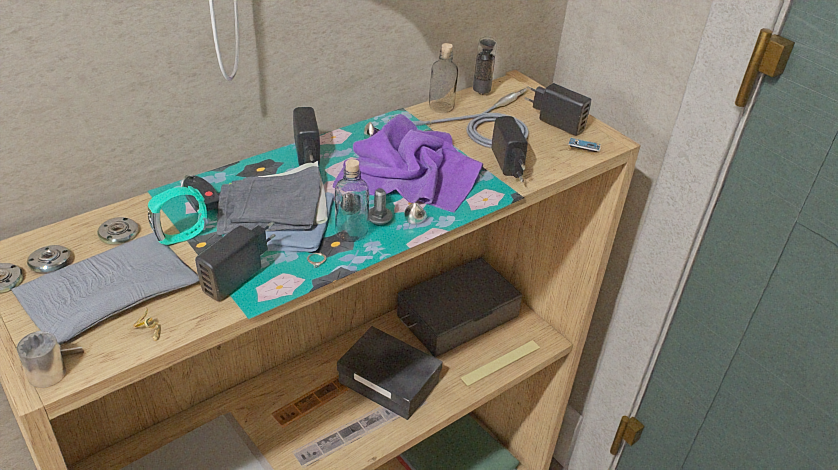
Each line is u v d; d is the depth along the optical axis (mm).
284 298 845
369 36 1093
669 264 1315
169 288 828
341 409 1249
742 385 1304
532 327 1417
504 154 1031
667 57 1191
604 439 1628
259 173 1021
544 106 1149
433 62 1198
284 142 1103
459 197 1003
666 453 1511
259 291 851
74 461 1144
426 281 1411
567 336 1397
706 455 1430
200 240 911
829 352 1149
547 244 1353
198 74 961
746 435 1335
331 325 1344
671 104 1216
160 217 940
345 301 1332
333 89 1105
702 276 1287
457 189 1014
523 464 1676
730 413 1347
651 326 1401
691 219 1244
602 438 1633
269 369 1306
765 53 1036
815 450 1230
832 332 1133
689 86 1161
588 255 1278
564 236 1309
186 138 1000
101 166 948
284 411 1239
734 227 1203
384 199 930
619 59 1267
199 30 930
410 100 1212
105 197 974
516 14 1253
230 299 840
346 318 1360
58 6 817
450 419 1256
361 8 1058
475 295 1390
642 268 1369
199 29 929
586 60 1325
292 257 897
